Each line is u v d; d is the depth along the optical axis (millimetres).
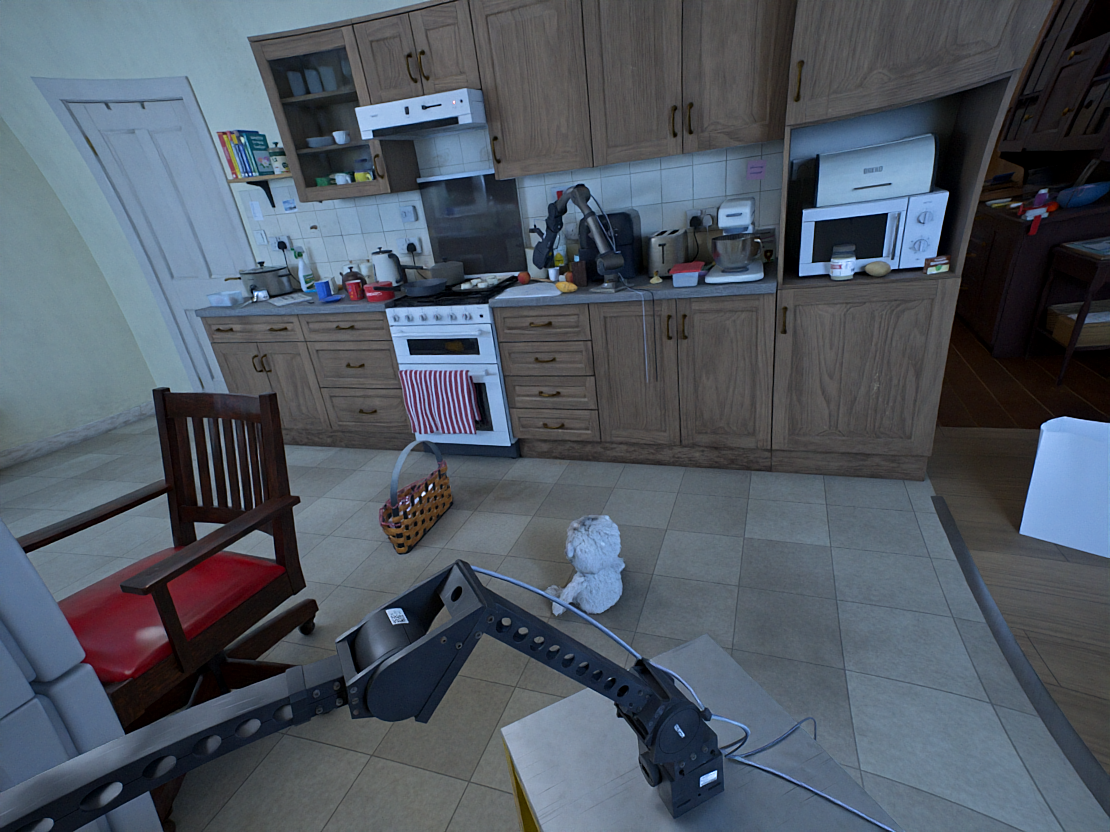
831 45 2090
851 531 2354
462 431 3169
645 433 2907
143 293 4500
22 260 4195
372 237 3644
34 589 1105
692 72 2465
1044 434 2105
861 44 2068
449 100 2697
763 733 919
